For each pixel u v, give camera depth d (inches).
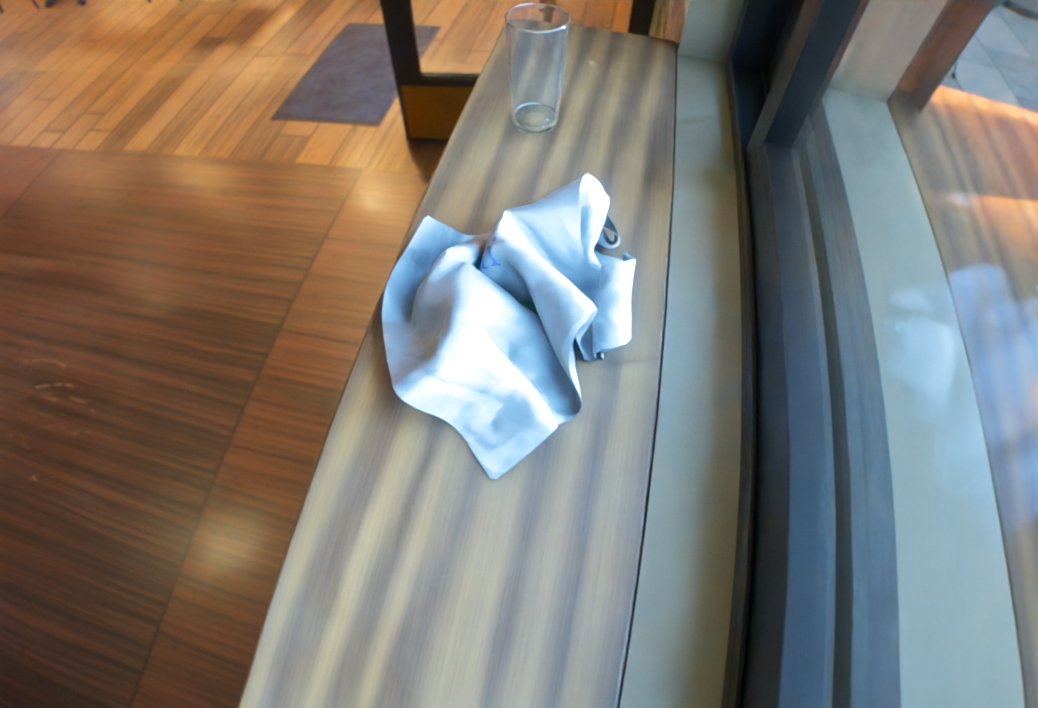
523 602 12.68
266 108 84.99
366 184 74.67
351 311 63.82
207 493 52.36
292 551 13.14
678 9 26.84
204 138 81.45
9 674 41.82
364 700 11.41
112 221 72.25
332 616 12.37
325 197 73.47
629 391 15.55
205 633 45.36
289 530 50.87
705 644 12.13
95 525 49.89
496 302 14.09
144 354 60.60
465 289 13.81
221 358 60.45
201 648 44.63
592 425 15.02
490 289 14.03
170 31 102.47
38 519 49.79
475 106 22.11
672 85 23.27
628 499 13.99
